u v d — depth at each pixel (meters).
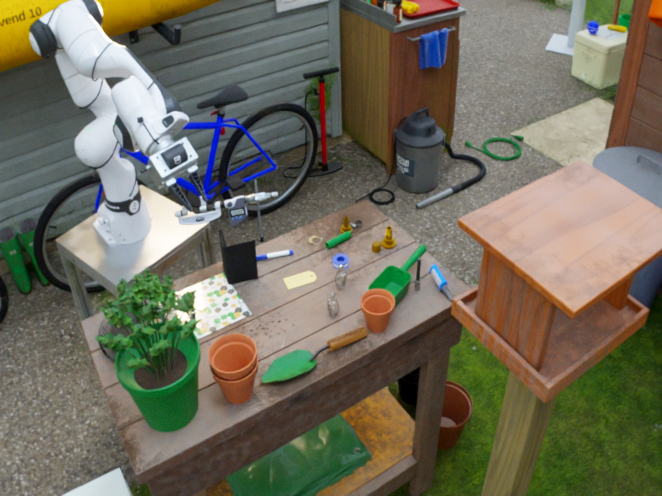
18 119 2.972
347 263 1.858
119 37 3.076
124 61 1.522
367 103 3.886
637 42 2.646
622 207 1.144
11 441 2.431
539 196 1.182
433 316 1.683
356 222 2.025
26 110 2.973
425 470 2.138
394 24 3.364
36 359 2.794
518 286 1.097
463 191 3.746
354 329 1.656
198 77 3.446
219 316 1.711
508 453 1.467
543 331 1.071
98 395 2.624
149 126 1.392
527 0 6.767
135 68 1.532
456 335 1.817
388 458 2.086
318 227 2.016
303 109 3.355
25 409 2.564
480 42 5.709
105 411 2.555
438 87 3.796
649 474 2.191
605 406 2.460
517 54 5.464
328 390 1.586
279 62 3.680
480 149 4.135
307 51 3.752
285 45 3.647
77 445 2.420
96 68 1.501
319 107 3.989
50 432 2.470
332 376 1.552
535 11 6.451
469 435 2.401
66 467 2.337
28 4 2.109
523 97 4.749
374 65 3.679
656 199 2.358
